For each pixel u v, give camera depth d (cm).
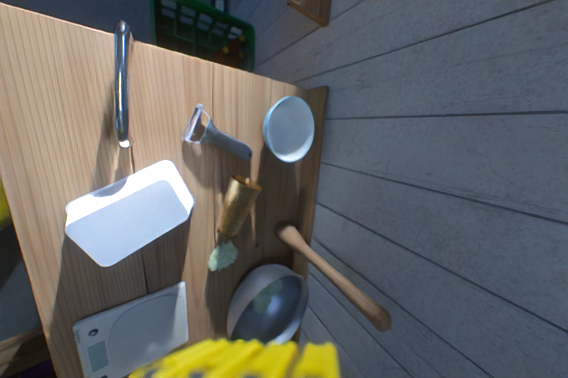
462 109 26.5
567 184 19.9
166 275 39.7
